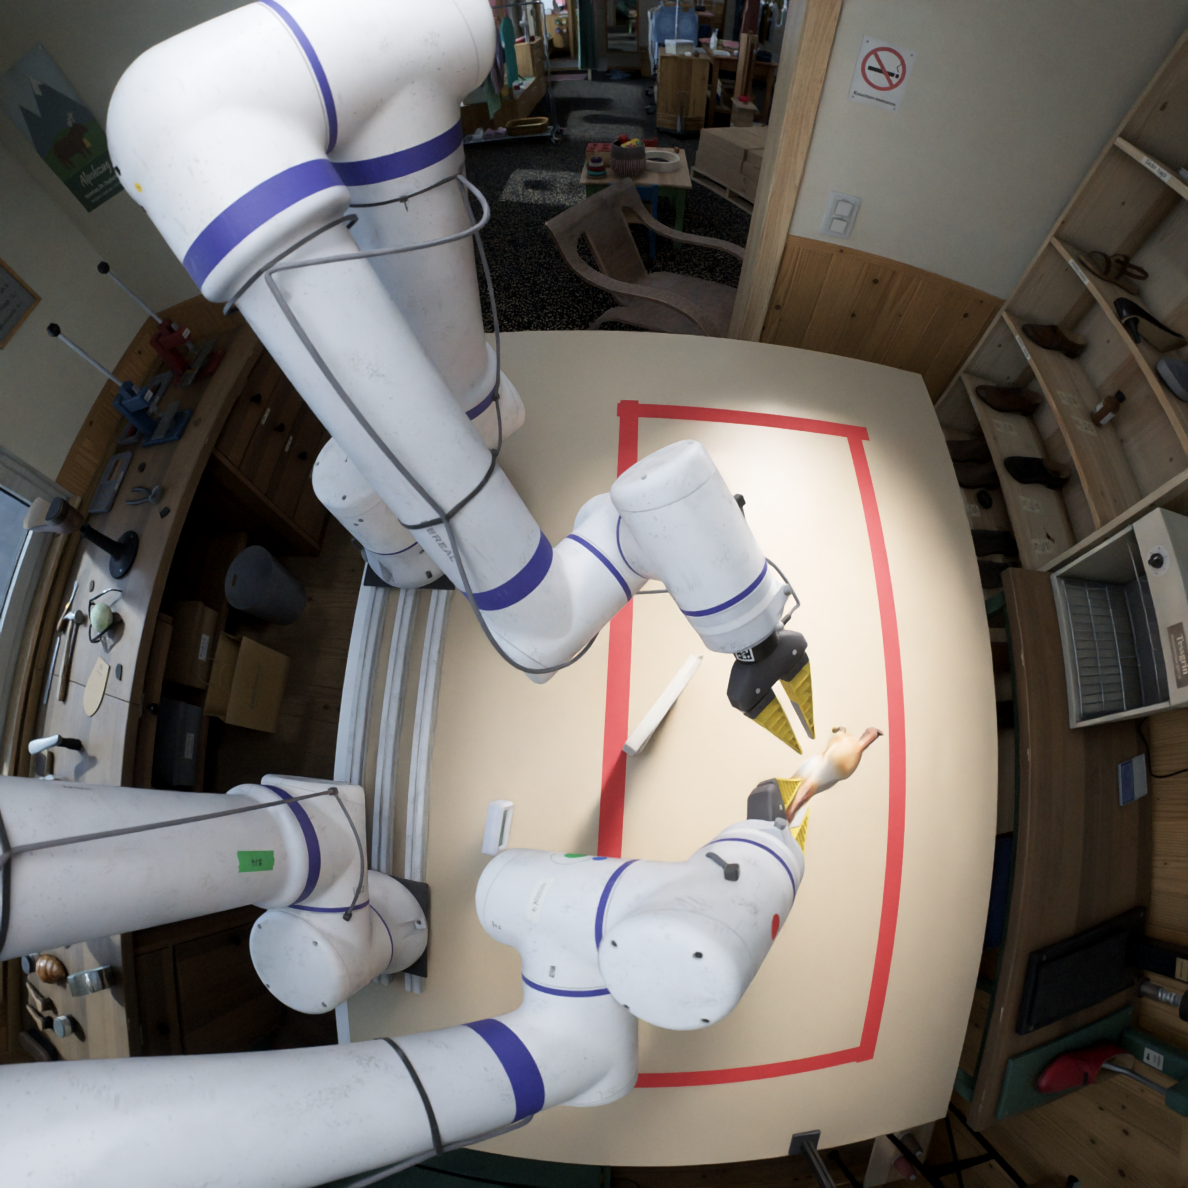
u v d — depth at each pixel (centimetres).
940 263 98.3
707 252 256.6
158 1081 11.3
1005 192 68.7
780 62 63.5
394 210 31.5
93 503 105.0
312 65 14.8
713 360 111.3
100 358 98.0
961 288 103.2
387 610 92.9
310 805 51.9
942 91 52.0
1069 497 111.5
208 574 165.8
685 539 43.5
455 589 93.9
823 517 97.0
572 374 110.4
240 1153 10.6
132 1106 9.3
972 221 81.1
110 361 103.0
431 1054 23.1
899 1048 59.2
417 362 32.7
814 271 114.9
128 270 92.5
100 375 100.2
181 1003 77.7
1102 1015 50.4
